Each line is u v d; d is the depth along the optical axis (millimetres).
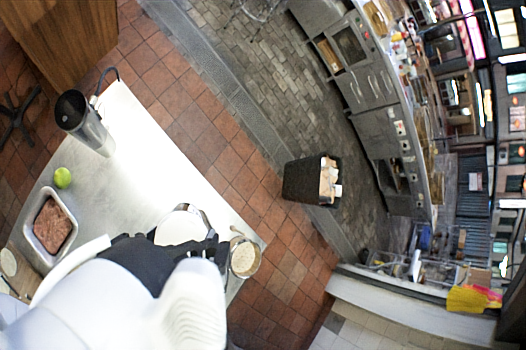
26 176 783
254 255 738
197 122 1479
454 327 906
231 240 711
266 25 1833
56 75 728
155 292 102
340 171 1612
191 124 1455
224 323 94
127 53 1175
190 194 647
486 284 1034
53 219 381
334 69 2114
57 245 383
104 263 90
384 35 1503
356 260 2588
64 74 796
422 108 1825
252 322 1697
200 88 1488
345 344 1716
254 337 1704
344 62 1901
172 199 615
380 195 2984
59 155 420
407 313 1341
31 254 346
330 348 1797
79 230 452
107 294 72
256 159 1745
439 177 2144
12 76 635
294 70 2012
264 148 1795
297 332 1998
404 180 2703
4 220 644
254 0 1763
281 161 1898
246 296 1671
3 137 621
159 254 130
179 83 1402
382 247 3070
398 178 2604
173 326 80
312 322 2124
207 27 1506
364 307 1715
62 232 396
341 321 1944
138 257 112
